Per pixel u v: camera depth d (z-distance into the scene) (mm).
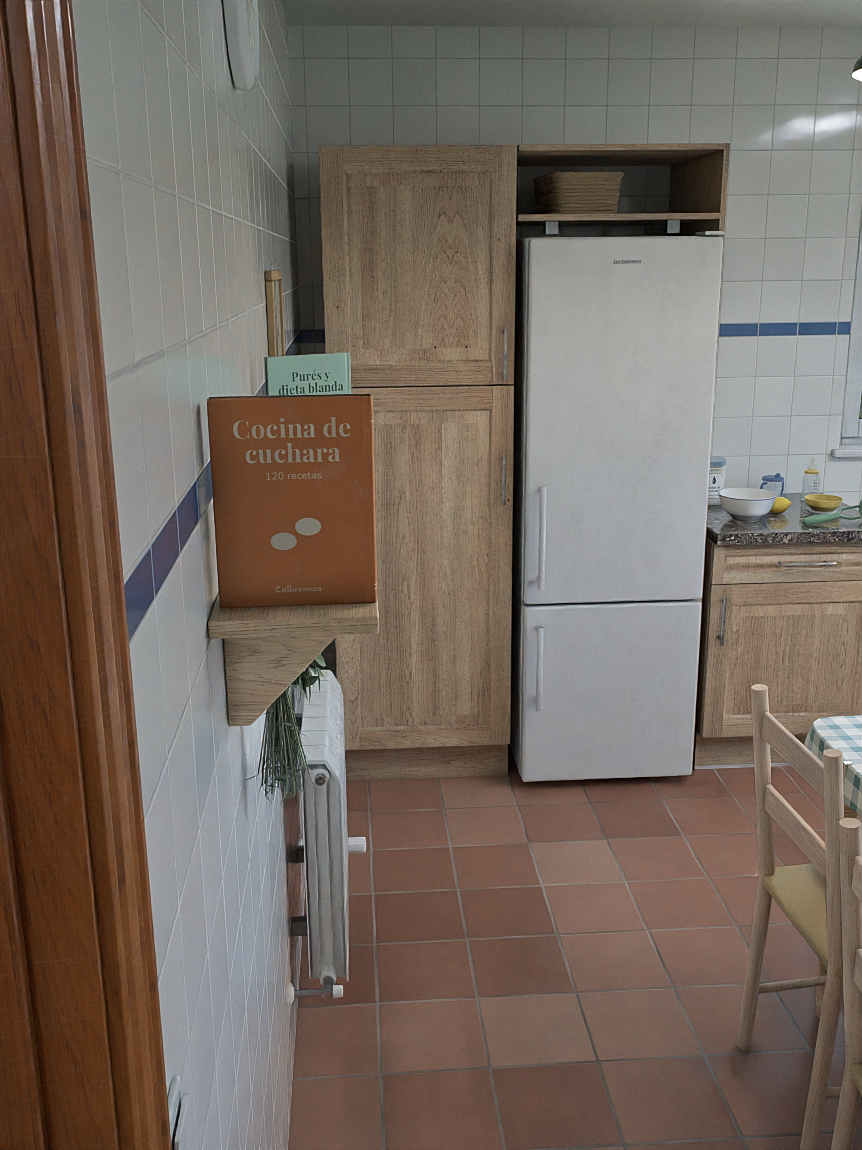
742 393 4205
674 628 3729
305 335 4031
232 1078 1417
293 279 3625
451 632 3762
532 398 3487
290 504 1306
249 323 1961
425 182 3372
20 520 645
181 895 1059
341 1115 2411
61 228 626
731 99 3921
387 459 3588
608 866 3385
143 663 903
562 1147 2319
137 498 897
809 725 3940
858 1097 1920
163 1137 838
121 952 736
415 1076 2523
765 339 4156
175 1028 1007
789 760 2249
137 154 943
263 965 1883
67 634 669
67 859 705
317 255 3960
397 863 3413
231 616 1301
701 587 3699
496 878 3325
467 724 3862
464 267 3445
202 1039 1169
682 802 3780
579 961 2929
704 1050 2598
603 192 3541
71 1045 741
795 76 3916
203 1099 1166
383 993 2809
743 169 3987
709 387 3519
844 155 4000
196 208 1307
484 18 3675
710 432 3560
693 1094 2462
